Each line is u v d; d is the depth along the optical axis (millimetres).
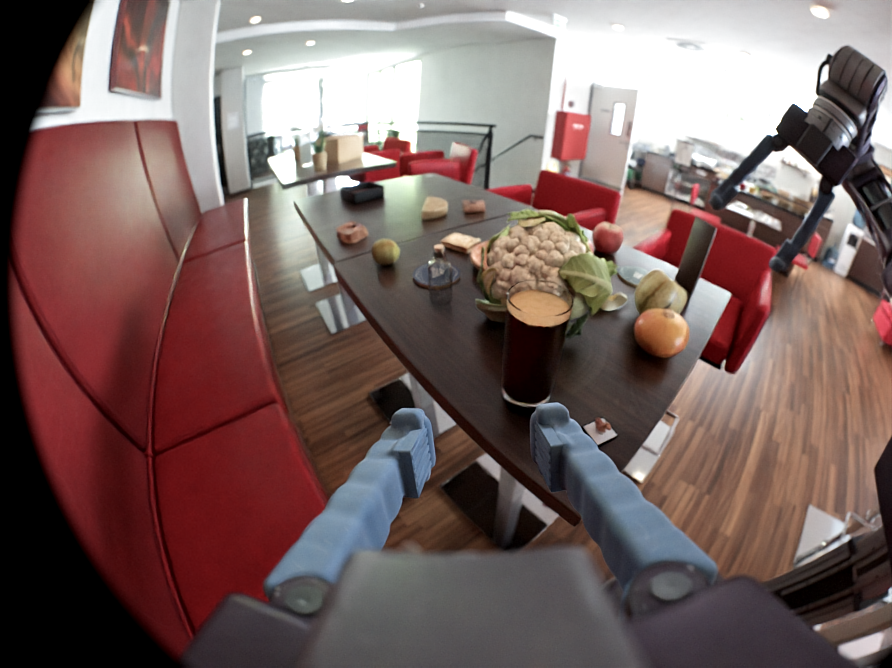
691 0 1853
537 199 1603
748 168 310
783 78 2941
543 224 471
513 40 4385
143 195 693
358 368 1658
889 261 262
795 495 1041
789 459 1252
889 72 1048
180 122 1359
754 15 1637
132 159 569
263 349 777
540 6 2879
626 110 4723
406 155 2127
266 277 2297
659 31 3011
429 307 523
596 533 82
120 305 414
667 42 3385
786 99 3933
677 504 1122
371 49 4683
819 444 1298
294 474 484
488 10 3137
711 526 998
